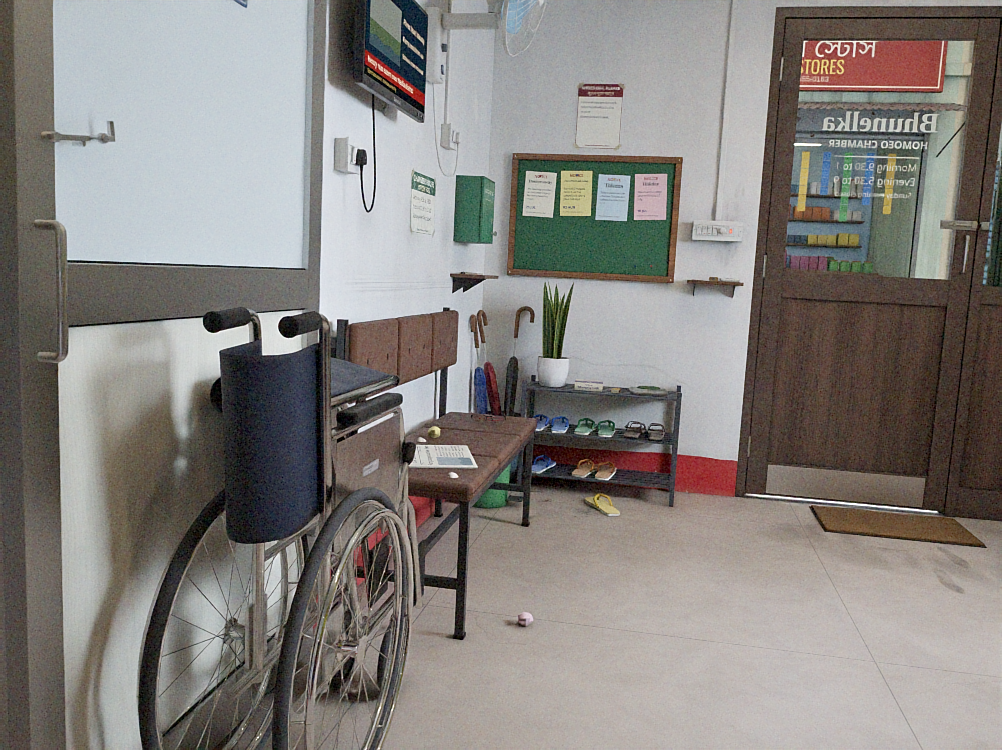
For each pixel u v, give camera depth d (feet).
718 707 6.446
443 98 10.318
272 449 4.296
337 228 7.355
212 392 5.069
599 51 12.538
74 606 4.112
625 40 12.447
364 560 6.862
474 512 11.368
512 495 12.340
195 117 4.848
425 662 6.948
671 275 12.623
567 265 12.936
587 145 12.724
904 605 8.745
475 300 12.838
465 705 6.289
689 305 12.705
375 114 8.064
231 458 4.268
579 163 12.725
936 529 11.489
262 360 4.166
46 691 3.892
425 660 6.984
